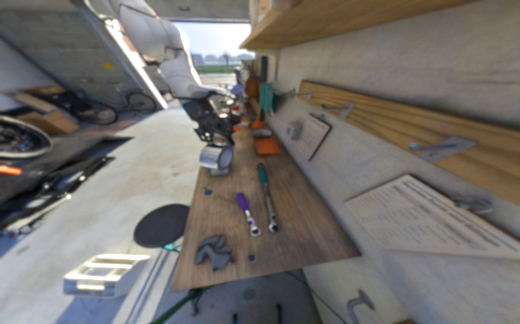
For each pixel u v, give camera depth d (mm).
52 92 2714
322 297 649
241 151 741
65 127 2593
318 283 666
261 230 393
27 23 2264
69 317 731
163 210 779
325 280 581
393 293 277
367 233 313
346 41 274
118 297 793
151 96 3614
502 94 127
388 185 236
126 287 795
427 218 192
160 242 641
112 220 1180
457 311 187
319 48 353
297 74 487
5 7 2125
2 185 1101
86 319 725
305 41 379
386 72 216
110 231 1103
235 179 564
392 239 247
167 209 784
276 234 383
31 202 1336
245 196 492
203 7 2264
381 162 251
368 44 235
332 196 419
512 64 120
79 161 1848
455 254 171
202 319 724
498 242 139
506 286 145
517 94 121
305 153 519
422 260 216
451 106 158
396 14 165
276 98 622
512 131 118
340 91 292
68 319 726
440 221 179
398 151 220
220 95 272
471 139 139
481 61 135
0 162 1136
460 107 152
